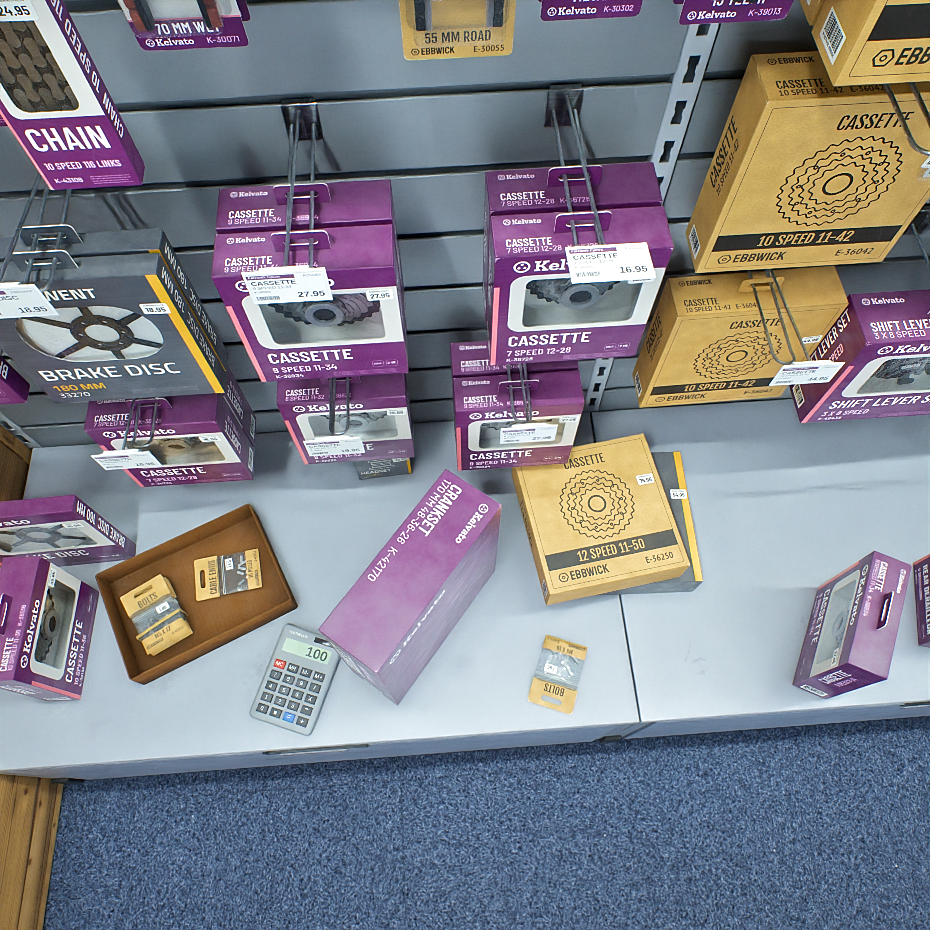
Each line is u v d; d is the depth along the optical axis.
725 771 1.385
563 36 0.689
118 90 0.707
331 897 1.302
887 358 0.925
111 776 1.325
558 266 0.714
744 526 1.250
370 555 1.232
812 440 1.318
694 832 1.342
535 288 0.800
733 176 0.721
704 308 0.914
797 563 1.222
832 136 0.679
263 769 1.391
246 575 1.215
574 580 1.089
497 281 0.728
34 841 1.277
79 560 1.210
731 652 1.162
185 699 1.136
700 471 1.294
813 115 0.657
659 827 1.346
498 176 0.739
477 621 1.185
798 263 0.840
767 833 1.341
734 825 1.347
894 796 1.365
